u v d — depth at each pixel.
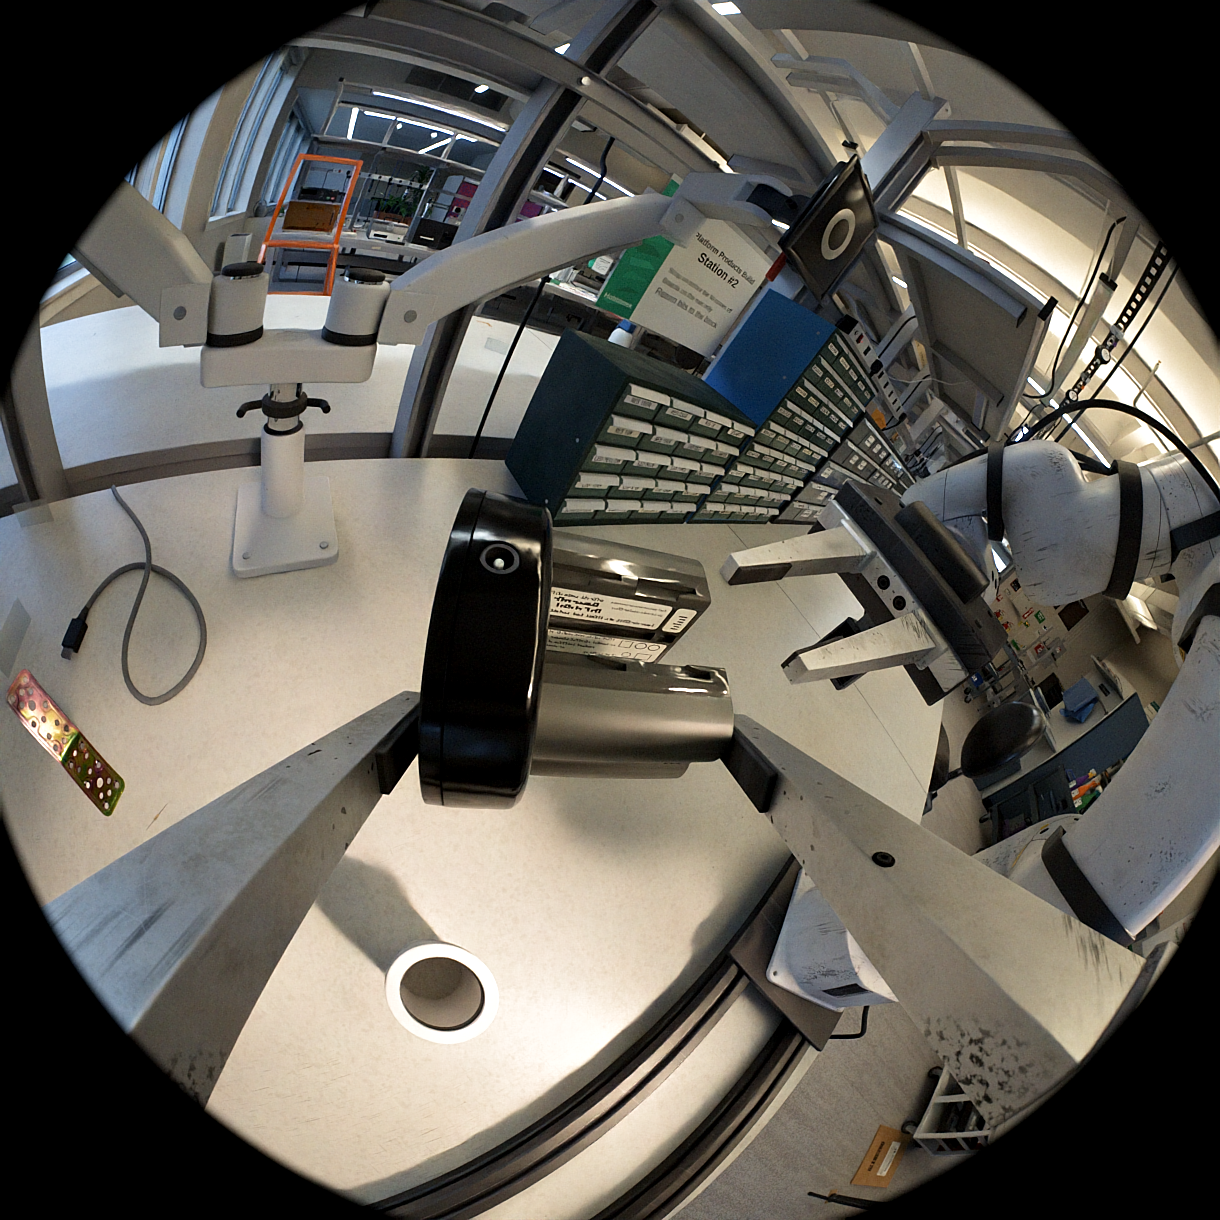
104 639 0.154
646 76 0.320
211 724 0.198
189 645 0.214
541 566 0.076
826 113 1.348
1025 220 1.060
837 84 0.322
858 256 0.554
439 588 0.066
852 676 0.275
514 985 0.200
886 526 0.198
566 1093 0.146
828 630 0.808
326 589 0.327
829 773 0.069
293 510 0.335
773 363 0.583
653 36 0.188
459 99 2.210
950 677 0.166
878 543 0.204
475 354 0.881
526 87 0.188
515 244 0.262
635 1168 0.098
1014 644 5.712
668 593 0.106
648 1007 0.221
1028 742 0.885
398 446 0.502
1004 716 1.112
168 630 0.206
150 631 0.193
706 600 0.106
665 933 0.275
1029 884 0.099
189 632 0.219
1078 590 0.162
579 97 0.196
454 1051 0.145
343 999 0.136
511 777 0.069
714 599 0.647
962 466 0.228
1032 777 2.214
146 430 0.265
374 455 0.539
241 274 0.141
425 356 0.403
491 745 0.066
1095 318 0.385
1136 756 0.070
